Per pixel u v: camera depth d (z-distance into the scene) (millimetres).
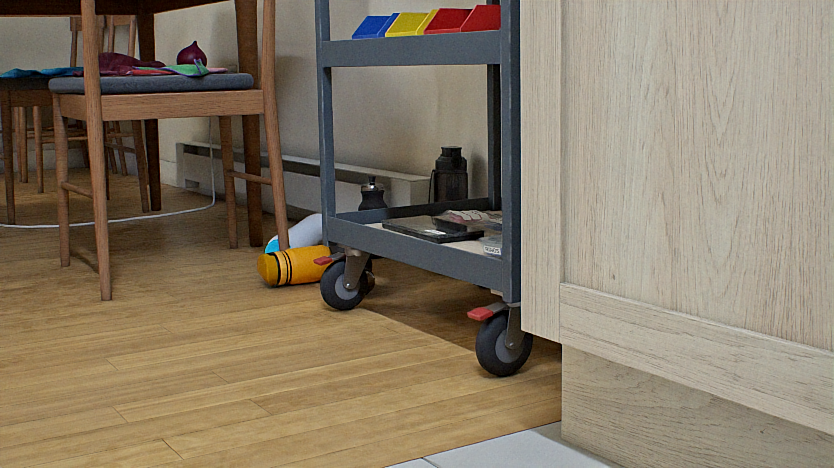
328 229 1919
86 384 1502
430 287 2120
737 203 907
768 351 884
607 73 1032
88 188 4031
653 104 982
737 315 920
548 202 1123
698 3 920
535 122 1128
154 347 1699
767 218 880
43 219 3204
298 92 3004
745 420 997
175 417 1354
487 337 1474
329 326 1818
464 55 1481
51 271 2362
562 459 1188
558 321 1130
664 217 986
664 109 971
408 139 2501
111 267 2398
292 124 3062
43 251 2629
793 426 947
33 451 1237
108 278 2050
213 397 1435
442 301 1993
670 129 967
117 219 3172
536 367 1549
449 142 2348
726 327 923
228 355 1645
